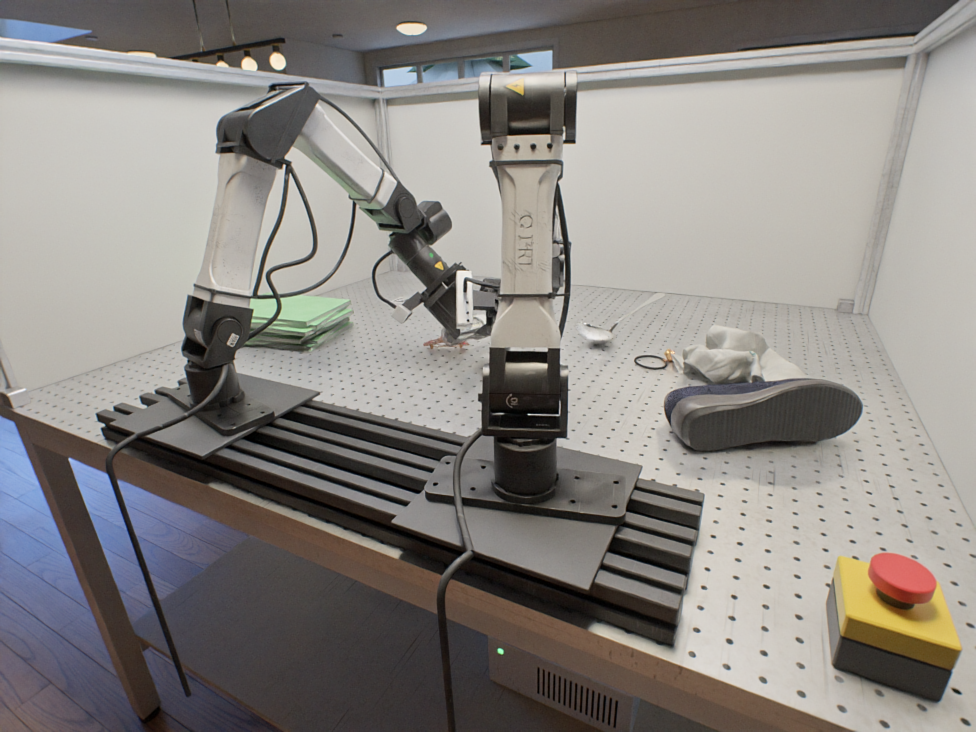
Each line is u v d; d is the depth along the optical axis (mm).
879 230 1148
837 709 370
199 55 3347
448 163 1592
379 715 943
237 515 659
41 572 1615
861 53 1057
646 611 419
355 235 1619
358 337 1154
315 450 646
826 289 1253
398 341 1122
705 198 1305
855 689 383
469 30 6539
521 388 489
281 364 1017
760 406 663
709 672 399
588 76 1304
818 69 1120
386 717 939
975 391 586
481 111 480
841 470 639
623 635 432
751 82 1181
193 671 1034
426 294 921
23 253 893
